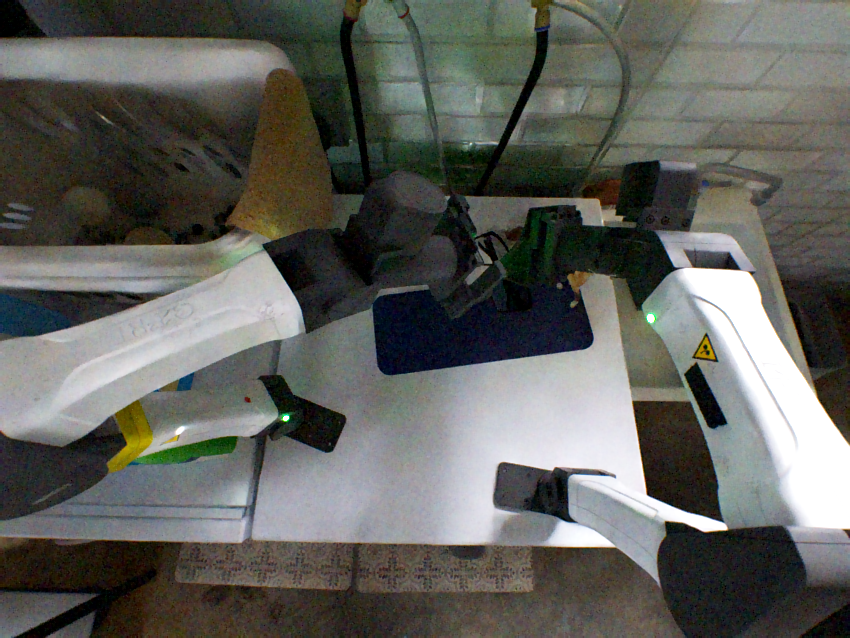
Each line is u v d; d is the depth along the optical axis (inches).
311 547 54.80
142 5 22.49
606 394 24.73
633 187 13.46
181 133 22.99
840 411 62.07
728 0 21.70
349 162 35.98
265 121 16.28
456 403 24.50
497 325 26.26
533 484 22.50
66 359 8.22
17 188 24.50
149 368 9.07
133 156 24.94
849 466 7.08
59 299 25.36
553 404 24.50
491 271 14.83
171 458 18.48
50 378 7.96
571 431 23.93
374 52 25.17
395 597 53.12
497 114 30.18
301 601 52.91
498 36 24.05
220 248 14.61
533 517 22.26
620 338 26.07
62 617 40.07
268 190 15.16
